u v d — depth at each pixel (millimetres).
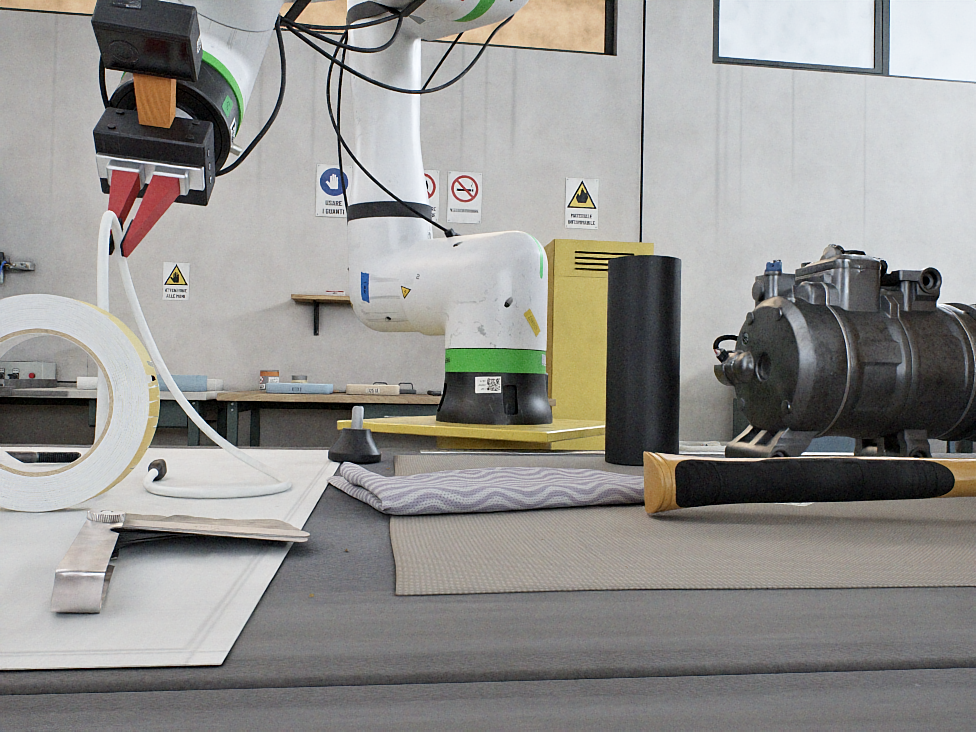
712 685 204
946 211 4934
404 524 416
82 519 411
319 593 283
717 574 320
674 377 747
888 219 4882
